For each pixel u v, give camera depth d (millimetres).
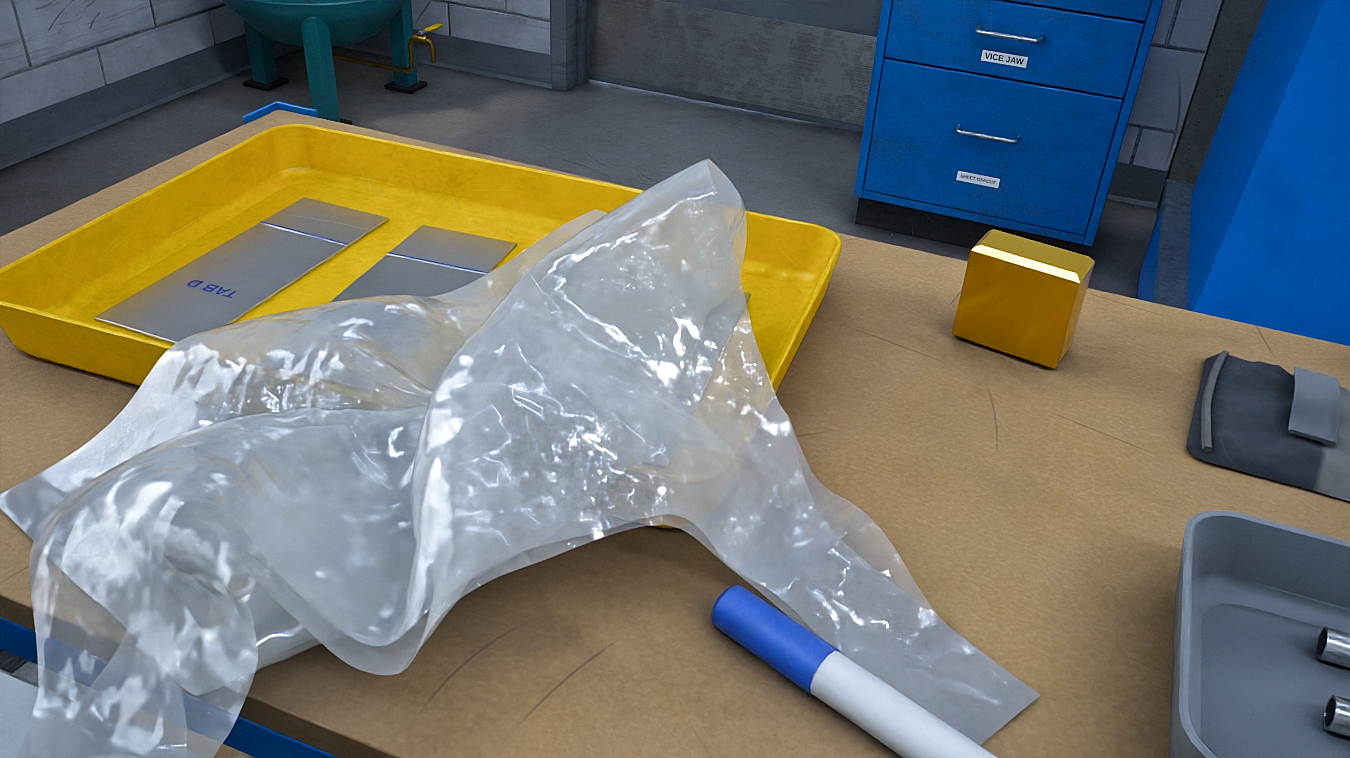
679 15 3164
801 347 563
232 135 750
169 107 3019
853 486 471
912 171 2476
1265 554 416
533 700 367
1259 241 1756
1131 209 2812
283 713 359
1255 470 492
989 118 2353
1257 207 1732
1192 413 533
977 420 518
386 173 675
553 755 349
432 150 660
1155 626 412
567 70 3273
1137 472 491
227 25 3194
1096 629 409
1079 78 2244
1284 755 361
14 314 491
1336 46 1583
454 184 663
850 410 518
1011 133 2351
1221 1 2549
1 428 471
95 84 2826
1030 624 409
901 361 557
